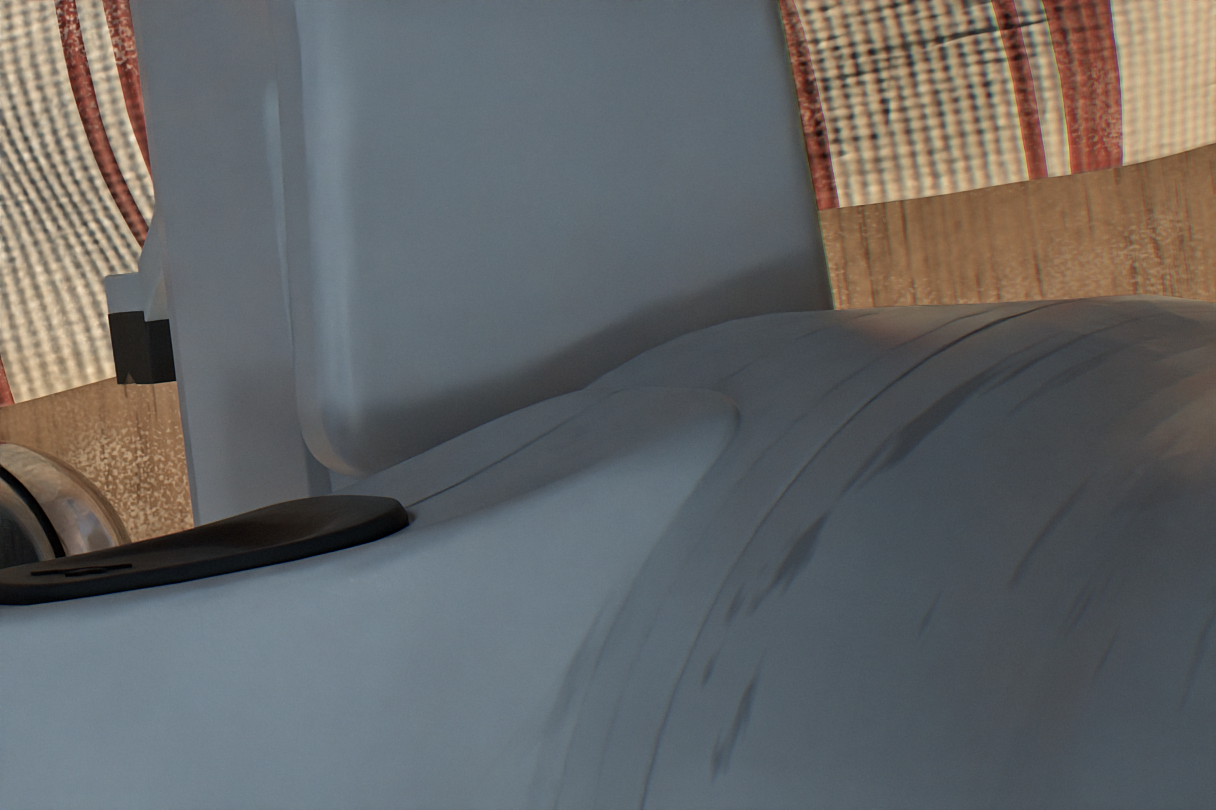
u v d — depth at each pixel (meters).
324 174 0.261
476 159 0.264
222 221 0.309
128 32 0.507
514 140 0.265
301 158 0.263
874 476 0.183
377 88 0.261
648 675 0.190
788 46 0.487
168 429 0.528
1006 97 0.475
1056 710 0.150
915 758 0.165
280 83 0.267
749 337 0.225
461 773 0.198
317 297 0.262
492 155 0.264
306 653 0.198
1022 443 0.177
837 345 0.209
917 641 0.170
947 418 0.184
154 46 0.321
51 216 0.522
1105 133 0.475
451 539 0.199
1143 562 0.150
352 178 0.260
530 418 0.223
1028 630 0.160
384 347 0.261
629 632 0.195
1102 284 0.495
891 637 0.172
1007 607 0.164
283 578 0.199
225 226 0.308
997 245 0.499
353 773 0.198
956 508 0.176
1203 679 0.138
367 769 0.198
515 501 0.200
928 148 0.477
